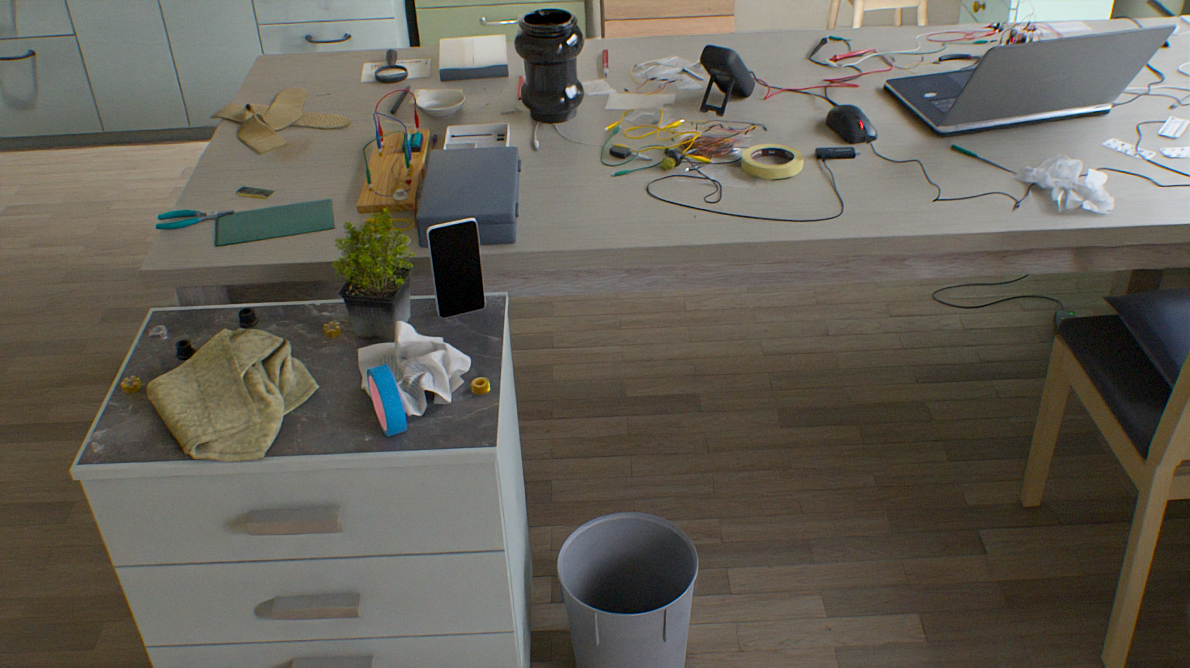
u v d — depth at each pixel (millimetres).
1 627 2274
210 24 3796
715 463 2601
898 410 2729
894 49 2569
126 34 3805
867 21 4474
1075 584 2273
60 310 3203
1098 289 3113
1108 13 3254
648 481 2560
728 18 3755
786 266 2003
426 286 2004
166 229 2016
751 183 2083
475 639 1818
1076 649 2144
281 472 1610
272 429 1613
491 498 1649
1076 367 2169
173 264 1924
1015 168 2098
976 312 3044
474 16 4015
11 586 2363
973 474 2541
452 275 1816
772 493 2516
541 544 2415
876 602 2256
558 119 2308
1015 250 1999
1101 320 2204
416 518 1667
